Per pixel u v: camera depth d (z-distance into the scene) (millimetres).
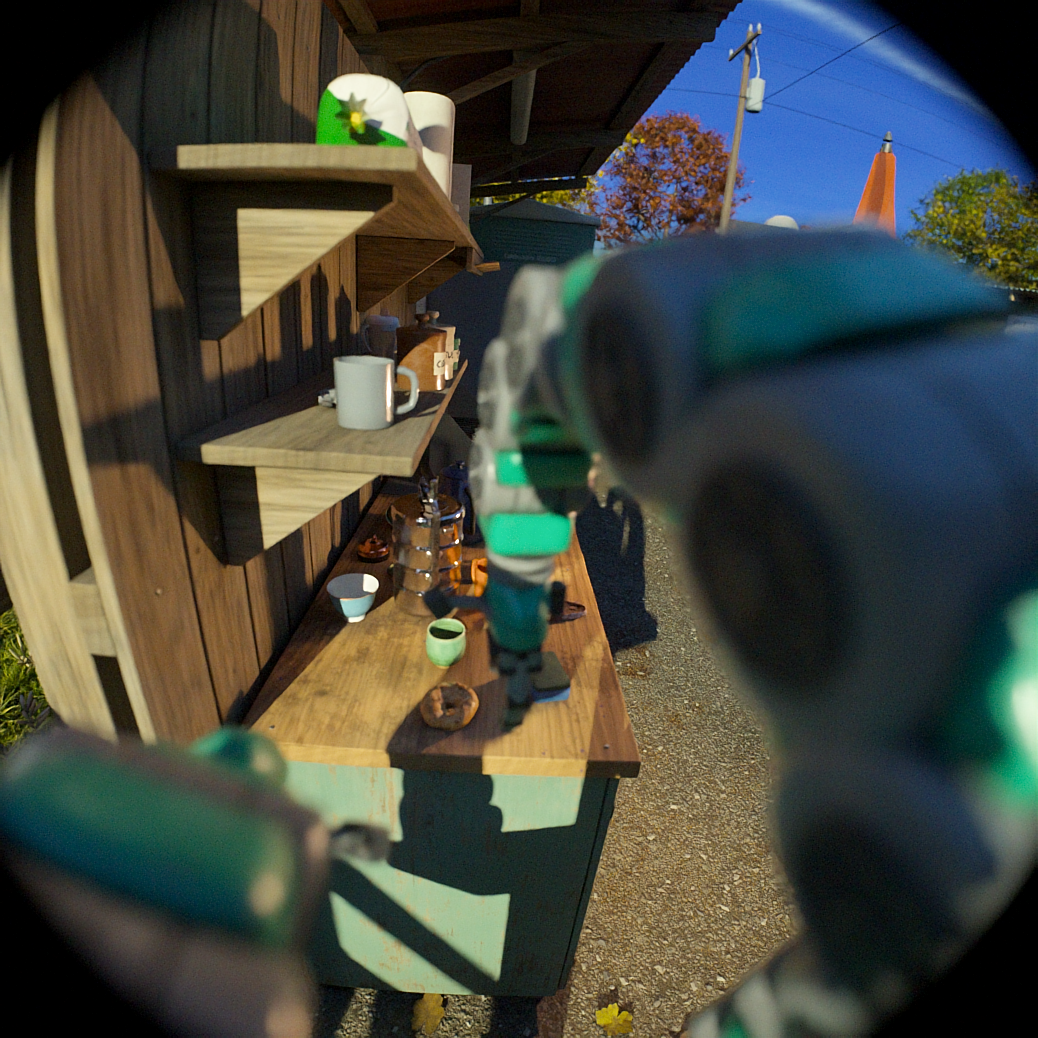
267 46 709
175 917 91
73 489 526
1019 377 90
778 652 107
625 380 150
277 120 791
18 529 500
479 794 848
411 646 1018
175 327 601
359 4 1348
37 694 1843
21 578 522
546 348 233
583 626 1125
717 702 2209
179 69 516
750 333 111
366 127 623
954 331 5834
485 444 396
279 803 144
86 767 114
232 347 748
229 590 793
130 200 486
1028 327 109
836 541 88
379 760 789
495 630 458
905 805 81
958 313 113
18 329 428
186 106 548
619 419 163
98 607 531
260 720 811
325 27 918
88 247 438
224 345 724
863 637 86
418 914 981
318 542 1210
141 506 564
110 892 88
